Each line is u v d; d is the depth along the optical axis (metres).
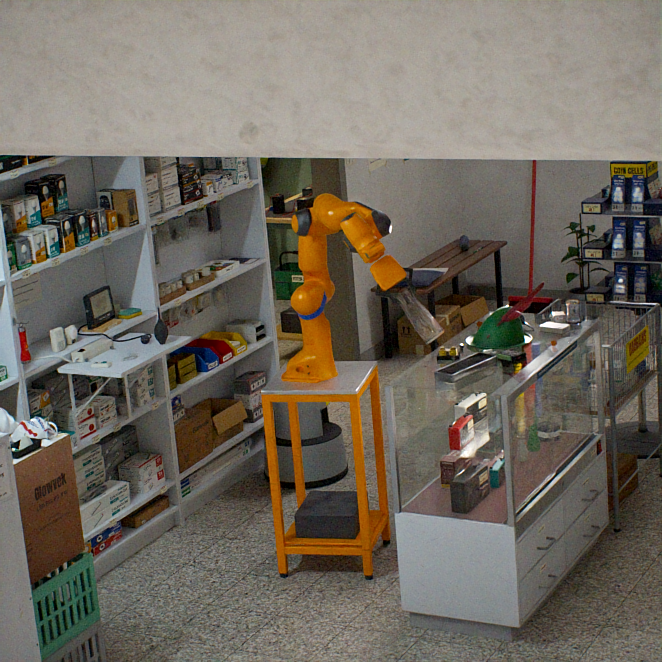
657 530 6.774
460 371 5.822
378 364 9.330
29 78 0.367
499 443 6.514
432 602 6.012
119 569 6.835
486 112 0.319
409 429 8.223
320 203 6.125
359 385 6.371
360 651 5.948
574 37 0.306
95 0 0.353
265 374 7.898
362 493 6.430
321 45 0.331
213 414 7.787
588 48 0.306
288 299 10.889
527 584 5.913
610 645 5.836
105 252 7.010
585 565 6.501
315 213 6.169
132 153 0.364
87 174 6.888
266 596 6.464
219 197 7.363
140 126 0.357
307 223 6.198
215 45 0.342
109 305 6.811
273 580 6.604
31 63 0.366
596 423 8.085
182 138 0.353
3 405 6.261
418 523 5.944
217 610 6.377
